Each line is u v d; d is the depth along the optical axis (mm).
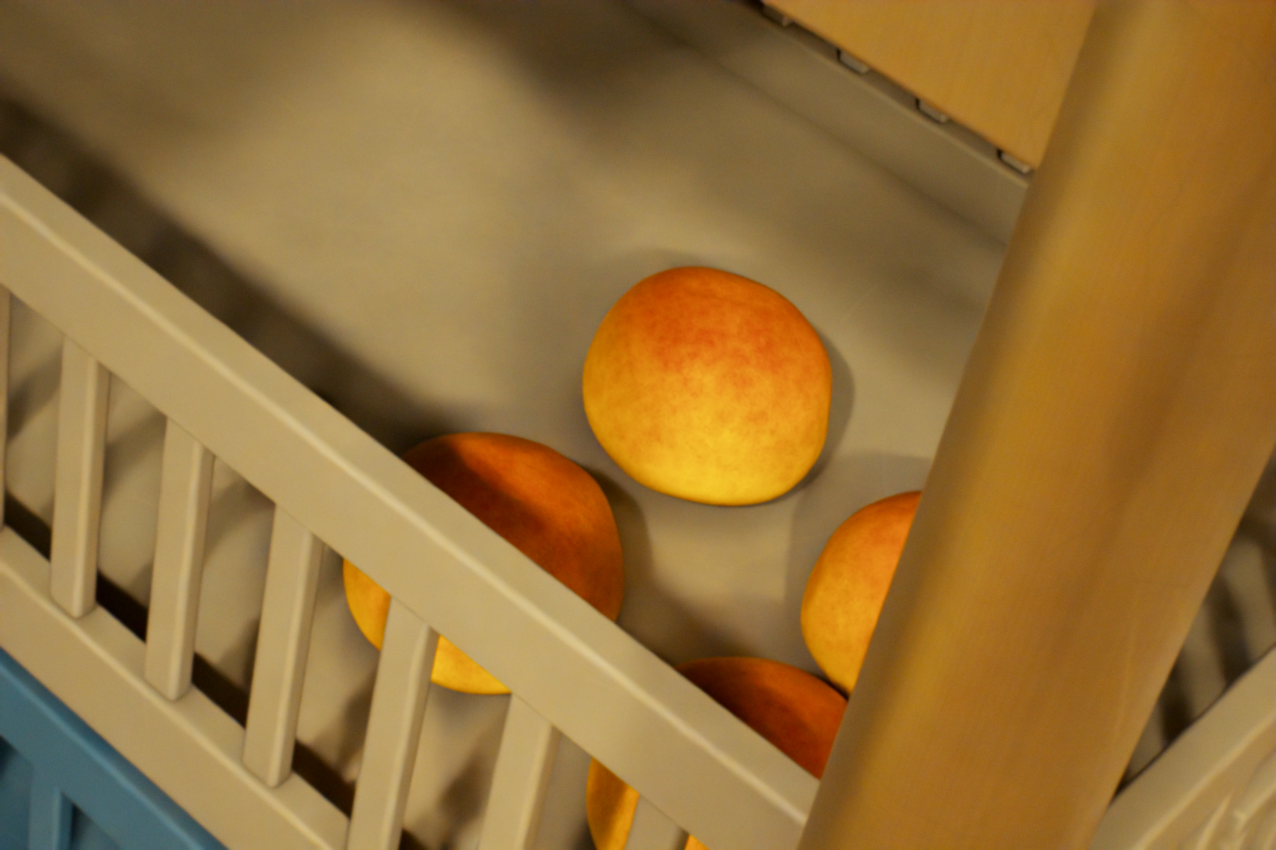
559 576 677
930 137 908
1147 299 279
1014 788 327
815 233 888
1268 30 256
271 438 557
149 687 640
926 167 915
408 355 797
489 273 836
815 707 642
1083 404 290
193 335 566
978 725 322
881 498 788
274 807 620
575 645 517
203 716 636
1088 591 305
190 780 641
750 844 505
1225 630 772
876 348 845
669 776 513
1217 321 278
